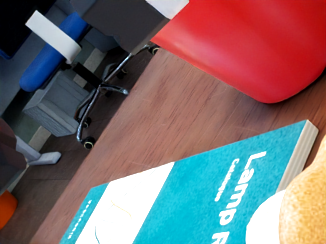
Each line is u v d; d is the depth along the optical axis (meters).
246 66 0.328
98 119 3.694
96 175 0.510
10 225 3.752
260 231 0.218
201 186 0.341
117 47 4.367
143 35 0.131
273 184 0.289
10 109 4.282
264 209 0.224
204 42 0.320
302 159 0.295
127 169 0.466
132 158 0.472
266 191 0.290
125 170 0.468
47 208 3.400
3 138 0.146
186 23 0.313
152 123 0.485
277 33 0.315
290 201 0.166
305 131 0.299
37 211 3.506
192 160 0.370
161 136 0.455
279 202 0.216
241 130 0.366
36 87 3.311
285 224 0.166
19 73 4.144
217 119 0.400
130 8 0.126
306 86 0.335
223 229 0.298
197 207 0.330
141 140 0.481
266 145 0.315
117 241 0.380
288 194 0.168
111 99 3.742
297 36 0.317
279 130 0.314
